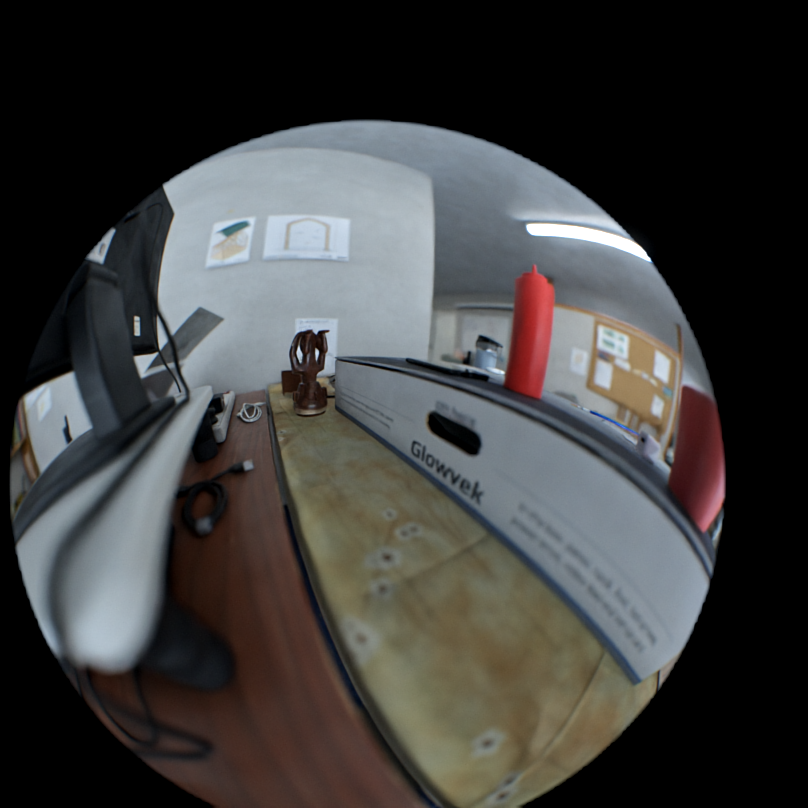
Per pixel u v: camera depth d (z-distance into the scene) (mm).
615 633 68
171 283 432
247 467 291
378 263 800
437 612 146
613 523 90
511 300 2521
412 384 271
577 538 122
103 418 77
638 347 659
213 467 289
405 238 730
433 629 134
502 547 198
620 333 813
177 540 170
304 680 95
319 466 313
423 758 51
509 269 1589
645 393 798
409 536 213
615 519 89
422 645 123
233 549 174
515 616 134
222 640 98
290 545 186
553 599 138
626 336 753
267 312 765
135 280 83
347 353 1046
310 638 120
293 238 570
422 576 174
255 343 826
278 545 184
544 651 101
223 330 718
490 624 132
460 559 188
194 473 273
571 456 120
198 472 276
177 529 182
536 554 162
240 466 272
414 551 197
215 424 352
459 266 2033
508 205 410
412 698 90
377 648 121
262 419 463
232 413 518
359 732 68
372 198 499
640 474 68
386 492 271
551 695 66
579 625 107
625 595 70
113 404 80
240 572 156
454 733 65
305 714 75
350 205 513
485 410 187
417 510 245
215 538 181
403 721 77
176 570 142
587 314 1110
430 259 853
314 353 445
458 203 629
